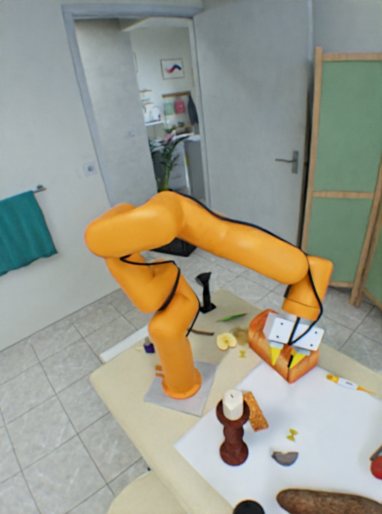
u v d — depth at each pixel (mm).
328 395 796
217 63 1945
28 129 1555
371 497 547
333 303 2064
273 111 1771
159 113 6308
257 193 2193
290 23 1411
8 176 1579
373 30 1256
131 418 811
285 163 1874
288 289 593
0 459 1317
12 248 1648
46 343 2040
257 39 1616
